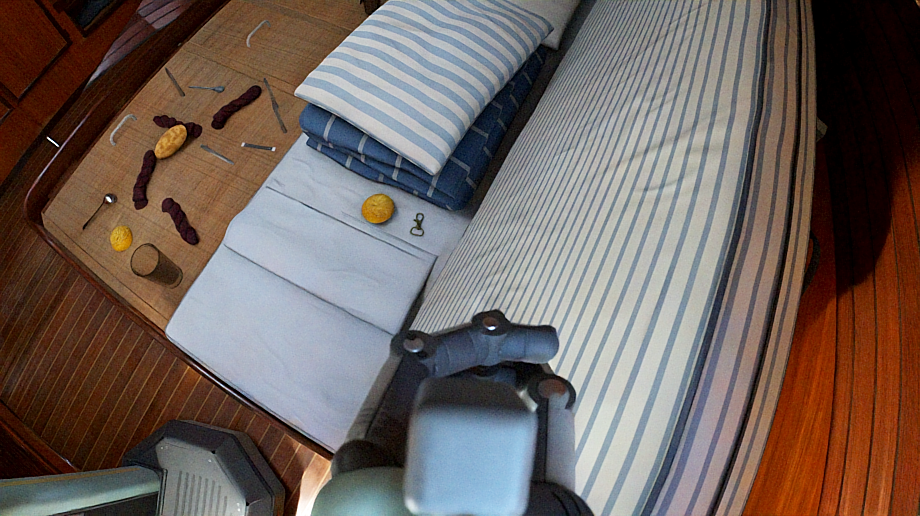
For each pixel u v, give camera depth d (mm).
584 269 429
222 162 1201
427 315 796
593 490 261
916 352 528
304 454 1362
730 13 451
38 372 1347
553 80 1058
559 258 491
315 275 939
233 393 925
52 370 1358
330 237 1003
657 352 288
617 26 859
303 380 900
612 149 531
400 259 1003
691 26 524
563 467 144
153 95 1276
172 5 1959
